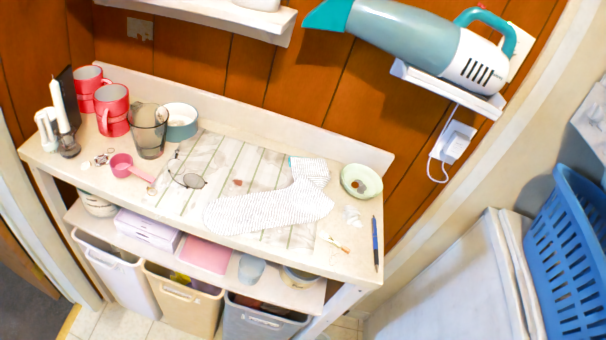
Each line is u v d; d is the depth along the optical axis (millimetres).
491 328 573
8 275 965
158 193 528
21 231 646
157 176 554
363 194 668
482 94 487
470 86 470
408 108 636
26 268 790
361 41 561
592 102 462
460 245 831
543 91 519
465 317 682
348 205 599
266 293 708
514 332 495
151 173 557
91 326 996
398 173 761
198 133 668
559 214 503
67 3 495
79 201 721
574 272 418
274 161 674
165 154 602
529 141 613
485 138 631
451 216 824
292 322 740
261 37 575
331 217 604
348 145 697
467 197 766
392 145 708
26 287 976
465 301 710
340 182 686
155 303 990
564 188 485
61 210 659
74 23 548
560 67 472
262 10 470
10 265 912
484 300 639
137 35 624
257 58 625
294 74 636
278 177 643
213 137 677
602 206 543
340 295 623
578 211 432
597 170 603
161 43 632
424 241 905
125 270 764
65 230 701
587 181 558
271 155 687
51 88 415
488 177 708
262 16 452
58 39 519
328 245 553
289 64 622
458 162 701
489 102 505
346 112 674
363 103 651
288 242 533
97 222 699
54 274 831
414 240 910
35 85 501
